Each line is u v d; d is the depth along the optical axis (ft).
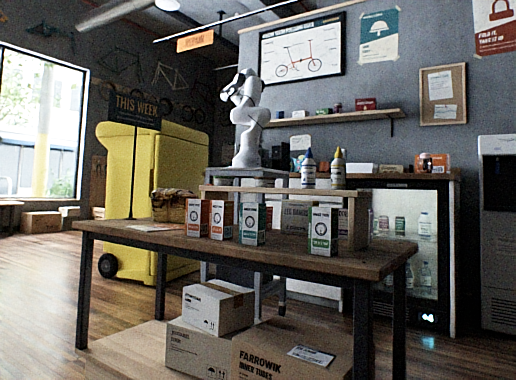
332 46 10.245
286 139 10.842
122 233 3.957
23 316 6.561
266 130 11.278
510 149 6.686
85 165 20.513
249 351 3.286
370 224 3.693
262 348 3.213
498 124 7.847
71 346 5.459
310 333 3.583
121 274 9.292
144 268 9.162
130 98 5.186
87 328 4.473
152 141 9.313
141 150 9.488
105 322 6.478
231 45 22.454
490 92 7.989
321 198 7.985
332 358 3.047
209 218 3.592
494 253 6.671
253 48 11.871
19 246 13.393
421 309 6.799
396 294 3.610
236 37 25.451
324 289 7.743
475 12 8.300
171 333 4.095
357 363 2.509
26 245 13.666
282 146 8.892
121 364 4.086
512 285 6.470
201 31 20.307
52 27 18.761
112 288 8.611
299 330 3.651
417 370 5.136
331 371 2.834
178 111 26.521
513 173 6.957
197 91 28.723
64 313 6.819
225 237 3.471
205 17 22.592
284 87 11.054
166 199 4.927
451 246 6.525
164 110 25.720
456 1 8.553
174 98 26.575
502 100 7.847
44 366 4.823
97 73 21.278
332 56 10.217
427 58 8.805
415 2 9.089
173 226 4.356
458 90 8.321
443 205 6.762
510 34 7.872
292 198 8.391
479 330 6.751
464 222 8.034
